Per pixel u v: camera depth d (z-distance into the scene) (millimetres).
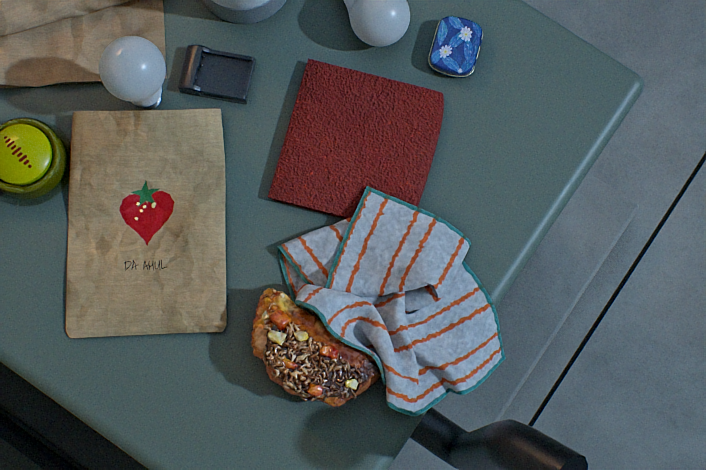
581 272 1855
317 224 1088
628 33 2056
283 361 1006
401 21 1084
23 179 1060
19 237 1081
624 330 1936
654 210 1983
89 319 1057
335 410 1050
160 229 1079
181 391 1051
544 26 1136
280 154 1092
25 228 1083
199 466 1037
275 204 1092
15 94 1113
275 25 1132
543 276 1853
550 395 1916
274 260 1080
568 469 876
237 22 1129
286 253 1070
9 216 1086
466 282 1074
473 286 1074
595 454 1890
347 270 1060
